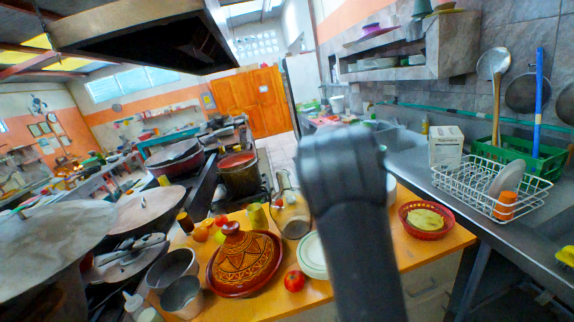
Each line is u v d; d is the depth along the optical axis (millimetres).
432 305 777
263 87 5433
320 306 609
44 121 4064
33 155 3682
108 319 890
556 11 666
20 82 3637
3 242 391
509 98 890
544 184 742
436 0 1170
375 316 212
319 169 204
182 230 1044
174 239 985
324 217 220
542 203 661
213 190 2044
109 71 4998
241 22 5132
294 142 5020
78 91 4981
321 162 205
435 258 630
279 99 5712
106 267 930
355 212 205
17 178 3265
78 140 4919
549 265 489
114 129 5534
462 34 973
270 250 700
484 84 1058
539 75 756
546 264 494
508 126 980
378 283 210
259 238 717
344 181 200
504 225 651
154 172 1820
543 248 537
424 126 1511
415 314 772
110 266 926
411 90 1630
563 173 787
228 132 3063
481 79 1066
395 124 1865
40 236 432
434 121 1469
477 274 770
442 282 727
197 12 907
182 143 2259
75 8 2246
